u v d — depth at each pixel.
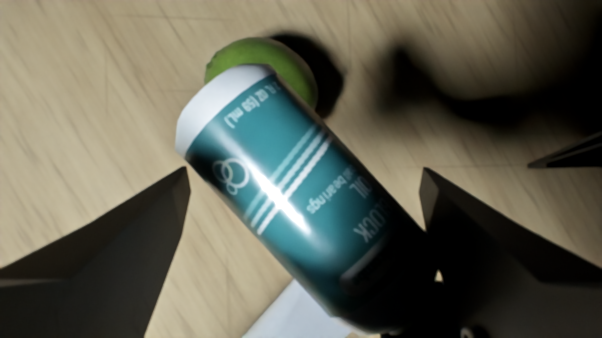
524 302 0.078
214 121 0.105
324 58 0.287
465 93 0.302
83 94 0.262
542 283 0.072
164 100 0.269
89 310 0.079
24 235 0.254
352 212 0.106
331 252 0.105
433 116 0.298
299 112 0.112
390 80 0.294
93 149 0.262
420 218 0.294
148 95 0.268
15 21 0.257
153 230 0.102
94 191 0.261
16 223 0.253
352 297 0.106
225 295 0.271
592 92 0.319
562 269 0.076
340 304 0.109
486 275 0.090
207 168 0.111
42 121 0.258
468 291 0.098
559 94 0.314
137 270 0.096
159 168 0.267
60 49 0.261
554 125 0.313
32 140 0.256
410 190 0.293
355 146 0.288
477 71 0.304
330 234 0.104
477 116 0.303
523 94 0.310
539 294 0.073
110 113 0.264
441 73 0.300
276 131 0.106
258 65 0.113
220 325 0.270
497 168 0.304
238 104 0.105
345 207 0.105
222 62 0.226
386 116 0.292
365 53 0.292
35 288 0.065
